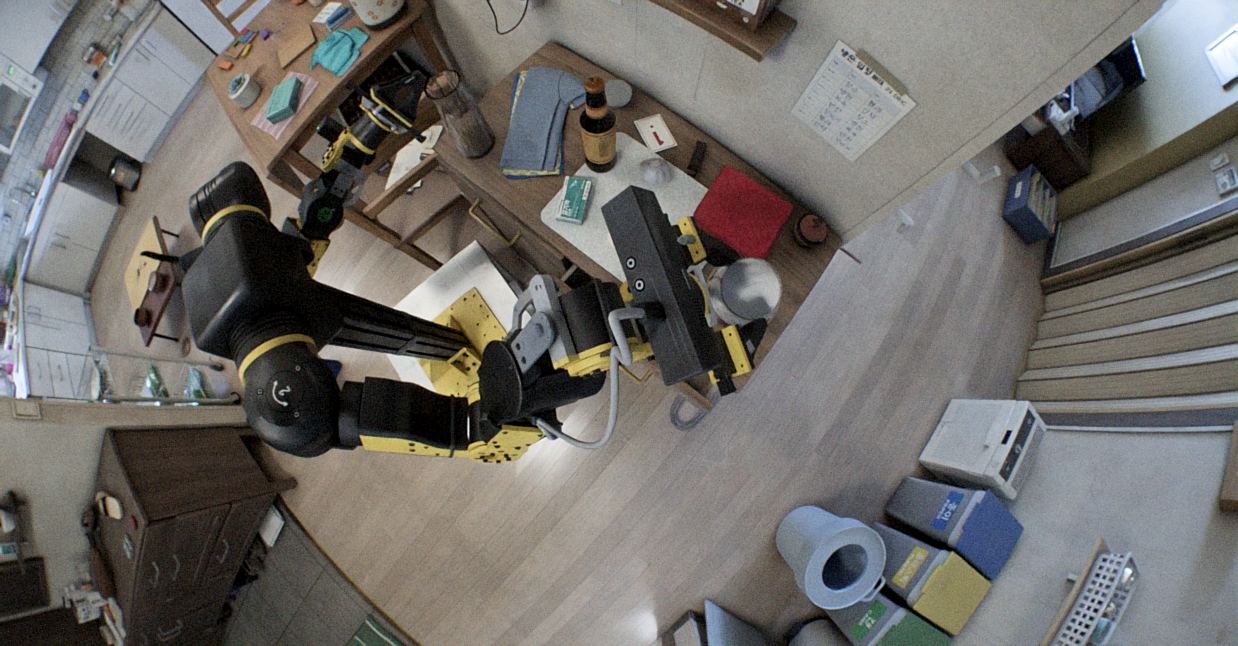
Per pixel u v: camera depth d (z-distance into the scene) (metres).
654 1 0.451
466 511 1.413
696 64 0.646
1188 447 0.395
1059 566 0.678
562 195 0.741
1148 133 0.805
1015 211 1.533
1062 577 0.639
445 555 1.379
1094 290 1.191
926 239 1.608
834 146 0.586
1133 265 0.936
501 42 1.007
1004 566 0.897
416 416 0.377
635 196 0.252
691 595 1.362
